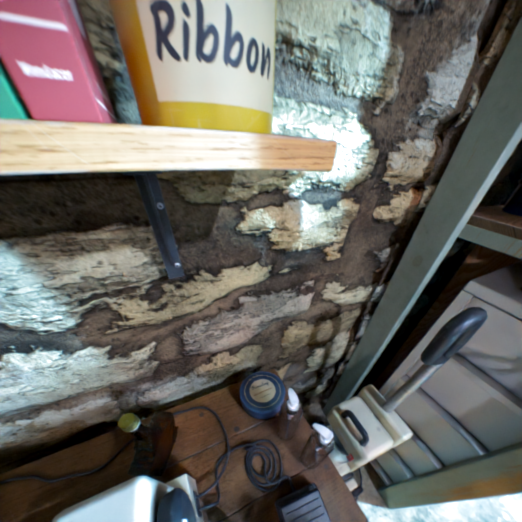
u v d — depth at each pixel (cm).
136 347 41.6
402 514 92.6
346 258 55.3
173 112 11.9
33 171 8.6
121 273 30.3
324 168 14.7
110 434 46.1
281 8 21.0
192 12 9.3
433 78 33.5
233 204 33.3
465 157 38.0
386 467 99.9
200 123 12.2
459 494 59.5
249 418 51.1
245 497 39.2
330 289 60.7
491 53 34.4
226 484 40.6
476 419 56.9
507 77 30.6
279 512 35.6
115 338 38.6
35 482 38.5
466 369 53.5
